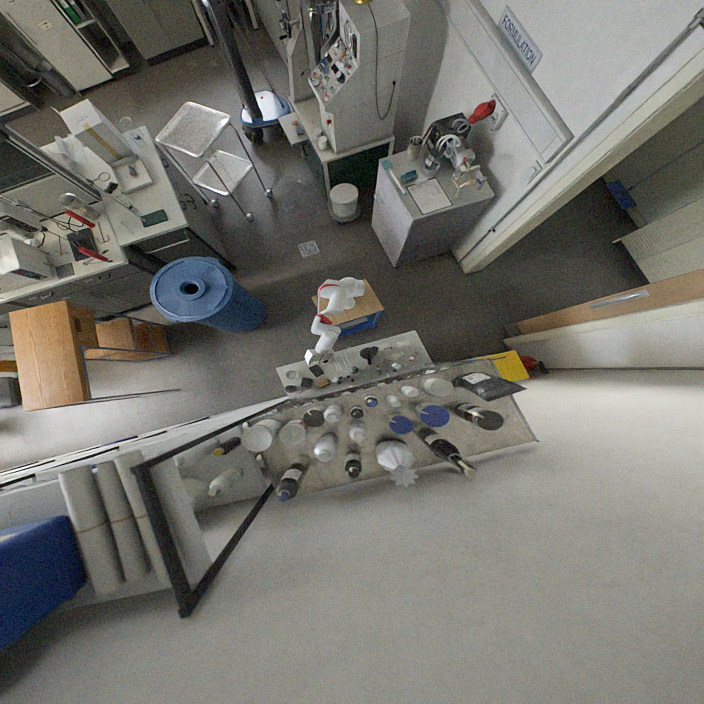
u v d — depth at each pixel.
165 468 0.643
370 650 0.381
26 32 2.637
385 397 0.913
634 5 0.882
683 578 0.367
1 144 1.474
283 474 0.925
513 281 2.481
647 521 0.474
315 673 0.370
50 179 1.737
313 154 2.277
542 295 2.441
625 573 0.394
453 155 1.647
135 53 3.215
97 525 0.603
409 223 1.794
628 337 1.386
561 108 1.206
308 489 0.911
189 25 2.882
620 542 0.447
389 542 0.596
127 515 0.610
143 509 0.589
